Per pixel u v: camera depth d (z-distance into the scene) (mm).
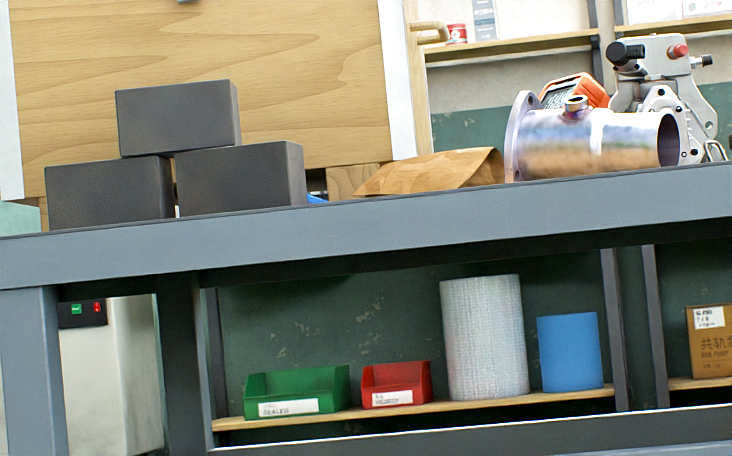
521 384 6646
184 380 2684
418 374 6929
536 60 7096
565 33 6815
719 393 6957
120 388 6574
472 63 7129
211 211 2055
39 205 2221
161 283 2694
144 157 2066
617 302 6367
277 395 6636
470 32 7134
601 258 6380
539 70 7093
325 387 7025
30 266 2032
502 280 6639
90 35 2223
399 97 2187
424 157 2091
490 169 2065
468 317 6624
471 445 2627
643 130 2148
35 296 2034
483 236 1966
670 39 2418
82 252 2025
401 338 7127
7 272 2035
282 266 2722
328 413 6619
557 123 2197
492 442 2623
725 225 2638
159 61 2215
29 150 2224
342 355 7155
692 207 1938
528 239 2675
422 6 7163
